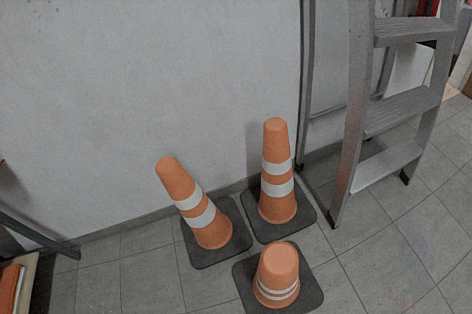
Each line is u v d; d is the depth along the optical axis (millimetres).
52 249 693
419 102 418
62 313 631
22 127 399
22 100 355
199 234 654
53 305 660
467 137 715
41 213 646
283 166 527
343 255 604
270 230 723
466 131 740
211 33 414
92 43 344
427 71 681
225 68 490
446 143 743
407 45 553
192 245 752
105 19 320
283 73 543
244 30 427
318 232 688
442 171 662
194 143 642
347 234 648
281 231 710
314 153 864
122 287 696
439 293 392
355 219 675
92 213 739
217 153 704
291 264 254
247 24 417
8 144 409
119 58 391
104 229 831
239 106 589
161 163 459
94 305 651
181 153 656
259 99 590
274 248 276
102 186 652
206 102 548
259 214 779
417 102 419
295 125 713
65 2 263
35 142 445
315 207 758
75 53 343
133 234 867
